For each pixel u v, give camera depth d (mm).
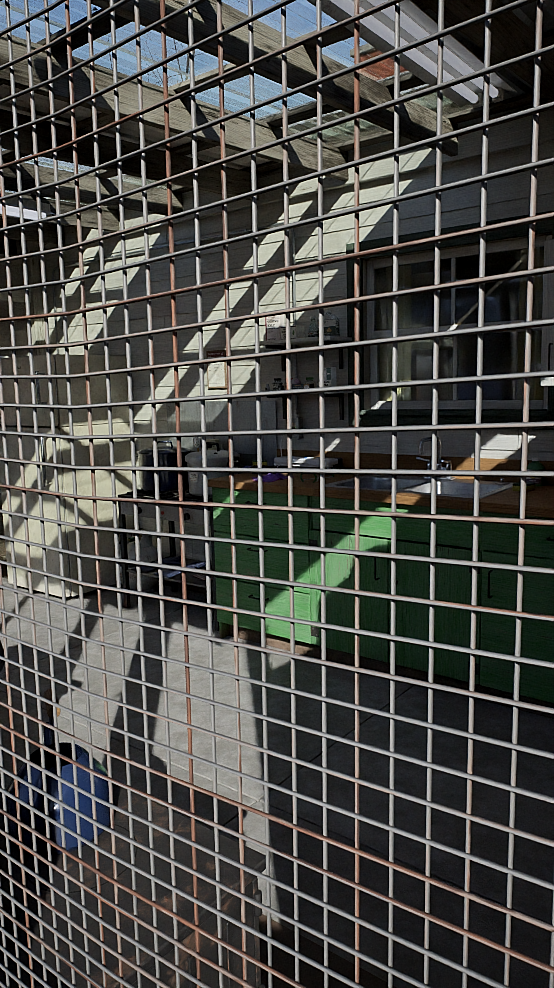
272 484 3616
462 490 3505
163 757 2748
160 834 1260
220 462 4148
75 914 1073
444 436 3694
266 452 4405
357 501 69
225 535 3869
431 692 67
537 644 2897
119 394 4975
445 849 67
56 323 5483
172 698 3266
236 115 71
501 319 7032
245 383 4448
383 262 3818
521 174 3297
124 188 4143
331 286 3986
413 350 6775
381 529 3293
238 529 3805
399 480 3711
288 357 72
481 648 3048
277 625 3727
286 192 70
